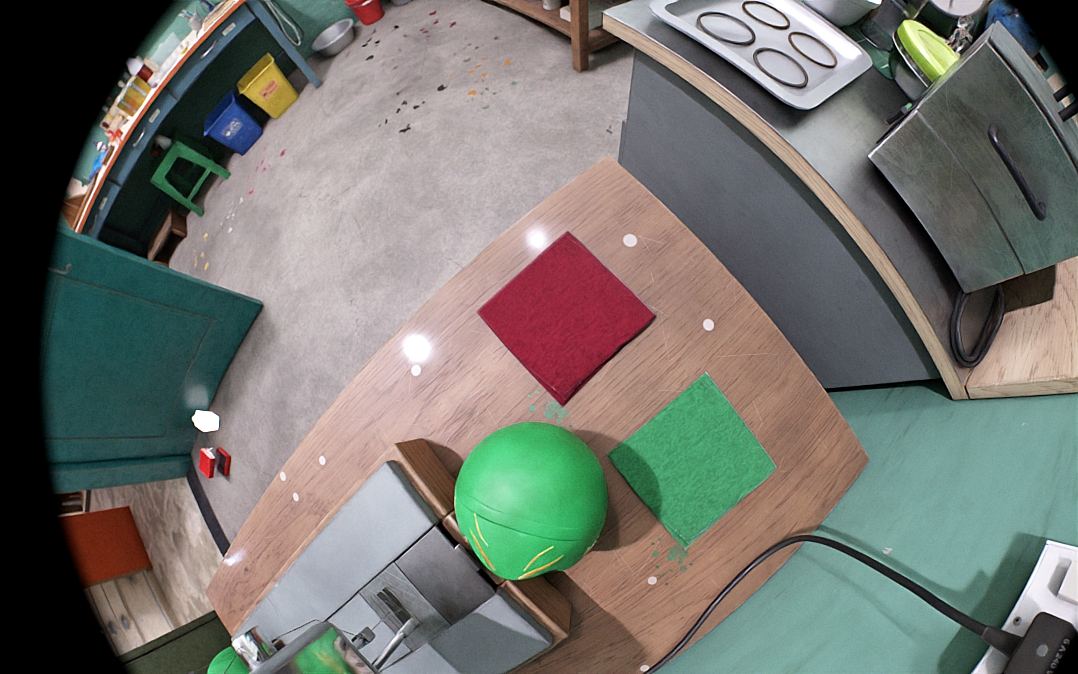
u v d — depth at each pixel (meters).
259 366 1.069
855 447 0.299
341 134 1.175
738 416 0.300
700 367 0.307
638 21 0.251
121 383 0.528
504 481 0.184
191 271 1.120
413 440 0.275
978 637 0.082
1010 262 0.149
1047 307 0.143
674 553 0.290
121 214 0.758
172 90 0.514
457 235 1.114
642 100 0.352
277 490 0.292
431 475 0.259
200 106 0.874
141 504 0.975
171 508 0.987
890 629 0.142
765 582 0.291
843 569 0.225
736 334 0.310
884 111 0.245
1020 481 0.119
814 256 0.325
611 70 1.195
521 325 0.307
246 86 0.962
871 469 0.290
